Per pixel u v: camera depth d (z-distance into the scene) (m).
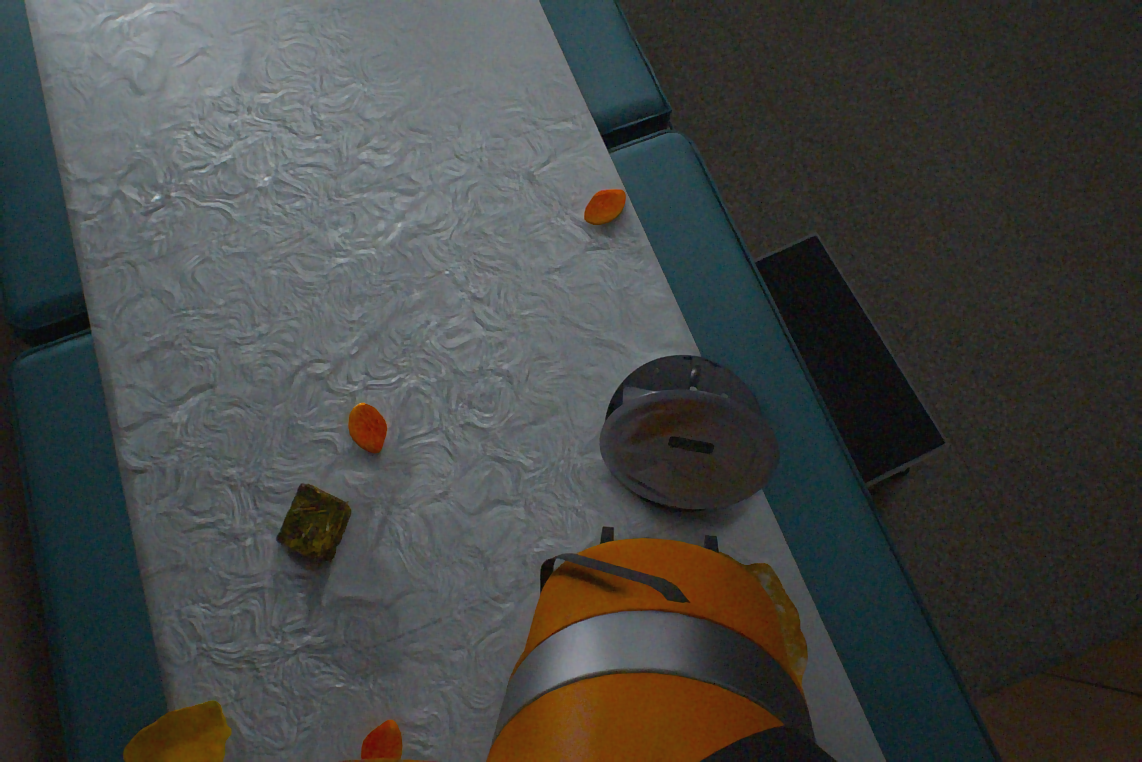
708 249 0.631
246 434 0.591
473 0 0.711
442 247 0.636
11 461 0.632
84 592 0.558
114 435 0.593
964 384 1.310
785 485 0.572
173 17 0.712
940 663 0.534
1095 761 0.768
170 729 0.525
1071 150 1.442
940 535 1.235
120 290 0.630
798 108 1.482
